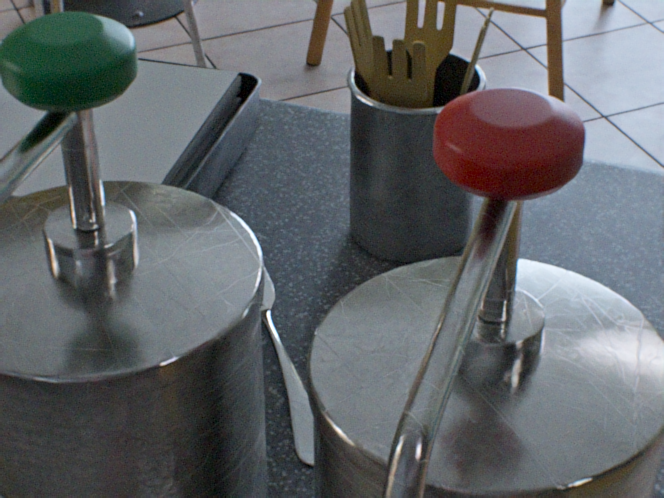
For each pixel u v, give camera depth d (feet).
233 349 1.591
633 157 8.373
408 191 2.505
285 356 2.346
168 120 2.735
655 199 2.774
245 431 1.684
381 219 2.559
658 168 8.272
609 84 9.108
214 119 2.782
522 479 1.357
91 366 1.496
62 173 2.582
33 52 1.431
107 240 1.576
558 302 1.578
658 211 2.739
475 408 1.429
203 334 1.541
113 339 1.528
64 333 1.535
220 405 1.608
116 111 2.767
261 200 2.774
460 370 1.463
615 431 1.410
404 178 2.490
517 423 1.413
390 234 2.568
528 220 2.715
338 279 2.560
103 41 1.447
